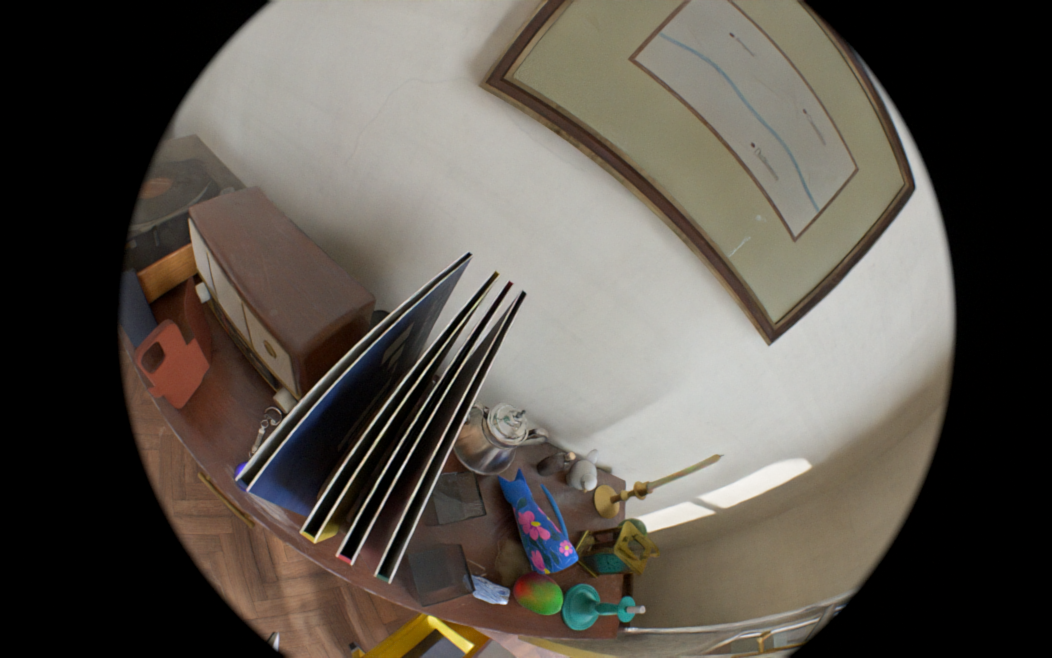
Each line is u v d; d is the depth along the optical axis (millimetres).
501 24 217
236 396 260
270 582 384
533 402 575
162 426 372
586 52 216
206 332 243
